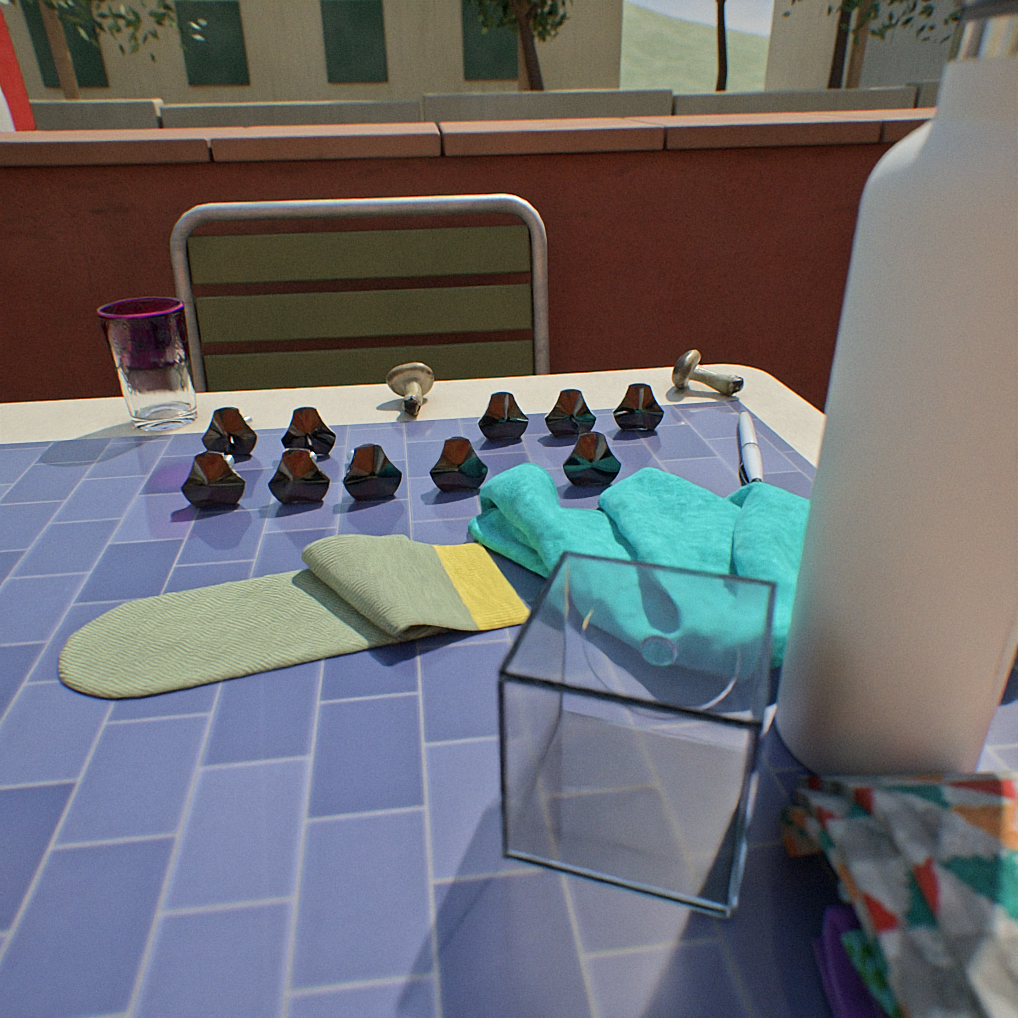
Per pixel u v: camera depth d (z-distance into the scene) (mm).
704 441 605
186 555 471
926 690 276
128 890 274
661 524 443
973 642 267
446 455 528
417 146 1117
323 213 1050
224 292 1200
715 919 260
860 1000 224
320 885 274
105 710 354
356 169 1142
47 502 535
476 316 1105
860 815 240
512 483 468
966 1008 187
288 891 273
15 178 1113
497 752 327
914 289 231
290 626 401
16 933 262
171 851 288
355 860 283
